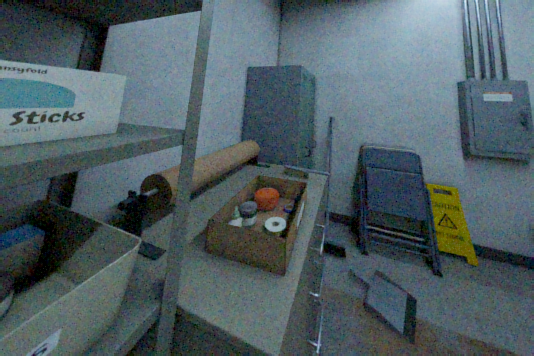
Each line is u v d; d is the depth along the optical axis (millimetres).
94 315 259
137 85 678
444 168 1427
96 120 313
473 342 815
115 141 277
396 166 1432
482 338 830
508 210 1278
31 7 448
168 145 331
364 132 1649
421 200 1281
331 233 1469
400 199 1317
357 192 1594
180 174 353
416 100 1557
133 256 302
